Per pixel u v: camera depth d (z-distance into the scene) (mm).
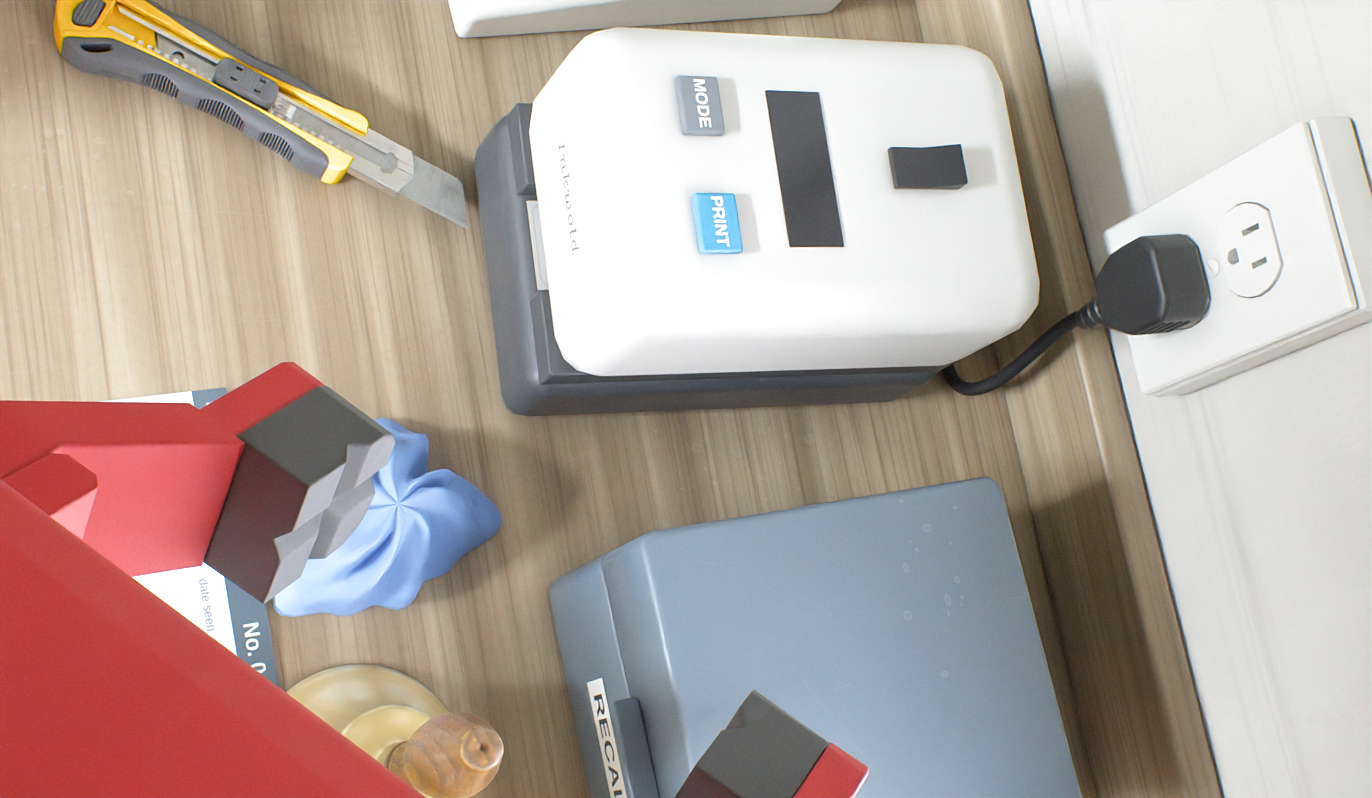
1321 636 653
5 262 637
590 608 642
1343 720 647
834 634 610
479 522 669
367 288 688
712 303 600
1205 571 707
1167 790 710
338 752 140
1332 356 636
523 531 686
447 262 703
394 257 695
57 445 165
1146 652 714
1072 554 753
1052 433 758
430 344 692
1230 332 646
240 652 632
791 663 601
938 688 620
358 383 676
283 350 668
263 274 673
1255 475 677
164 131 673
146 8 665
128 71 661
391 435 190
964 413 779
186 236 665
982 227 649
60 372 635
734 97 622
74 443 166
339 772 138
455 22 726
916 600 626
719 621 595
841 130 636
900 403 768
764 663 597
